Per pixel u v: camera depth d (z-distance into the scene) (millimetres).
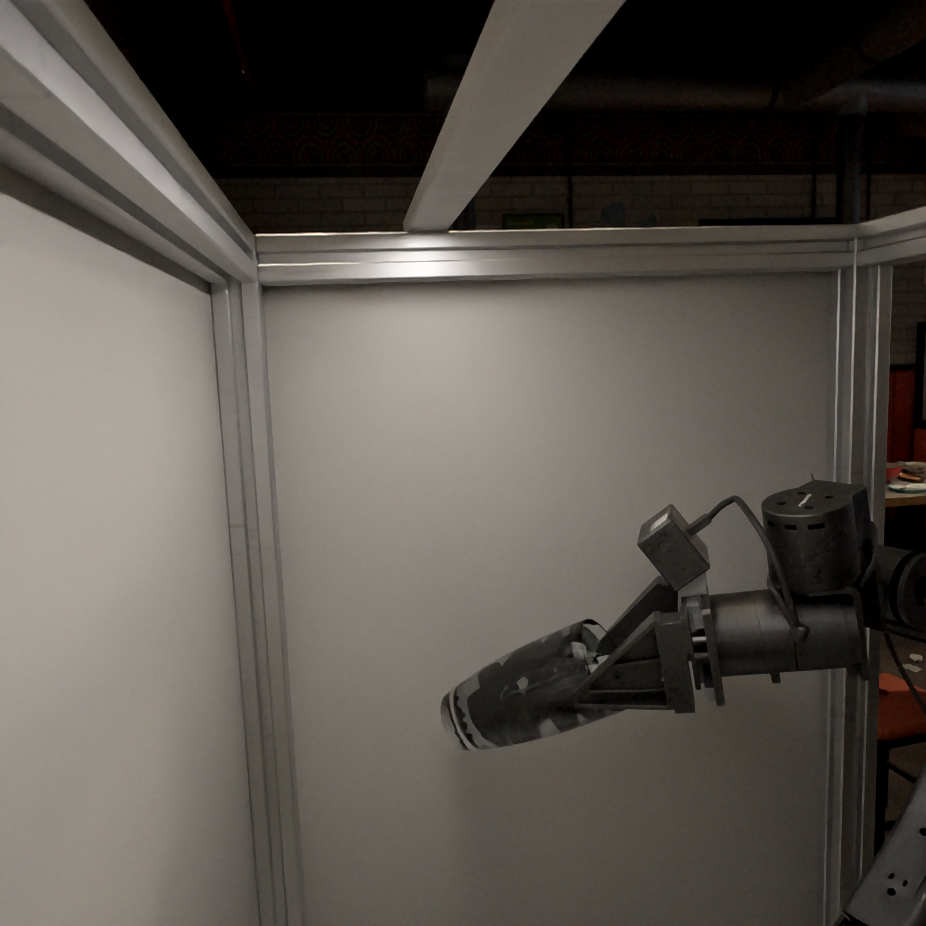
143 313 451
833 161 4856
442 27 3815
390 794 806
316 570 767
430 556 781
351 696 787
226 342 691
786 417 814
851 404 780
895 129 4554
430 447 767
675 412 797
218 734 606
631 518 805
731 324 794
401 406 758
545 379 774
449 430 768
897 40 3175
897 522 4032
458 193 546
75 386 331
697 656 579
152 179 314
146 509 433
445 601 788
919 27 3054
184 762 489
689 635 562
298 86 4348
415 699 797
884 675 2436
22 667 264
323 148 4406
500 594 795
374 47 4043
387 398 756
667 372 791
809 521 549
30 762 266
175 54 4033
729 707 846
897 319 5050
